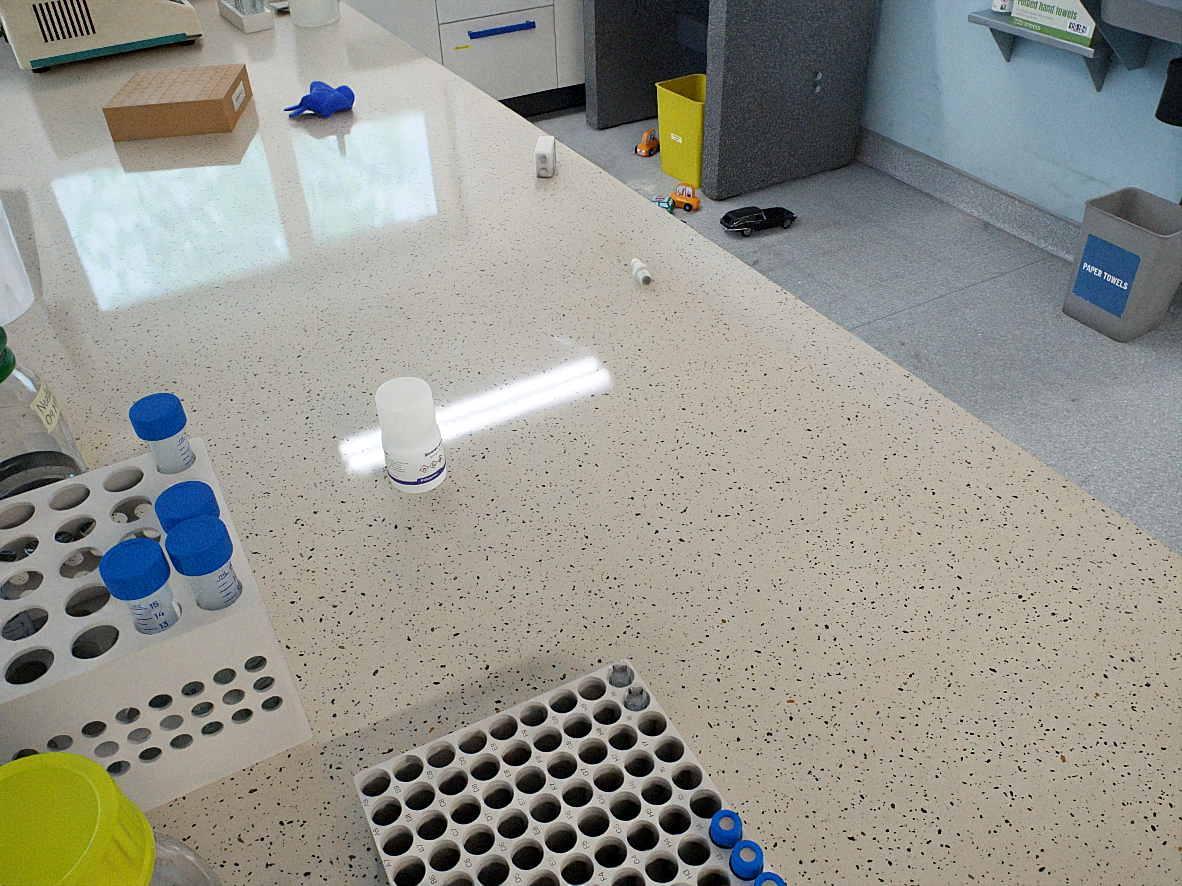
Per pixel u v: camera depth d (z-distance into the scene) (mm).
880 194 2990
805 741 410
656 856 346
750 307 702
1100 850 365
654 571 493
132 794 381
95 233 841
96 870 227
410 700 433
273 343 681
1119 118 2355
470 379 637
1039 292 2480
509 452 574
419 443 526
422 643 459
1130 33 2159
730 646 452
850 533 511
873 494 535
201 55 1285
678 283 733
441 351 666
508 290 732
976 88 2710
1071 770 393
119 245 819
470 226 824
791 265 2630
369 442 586
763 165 2982
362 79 1169
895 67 2952
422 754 378
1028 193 2675
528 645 456
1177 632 449
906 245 2709
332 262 779
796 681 435
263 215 857
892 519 518
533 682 439
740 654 448
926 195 2977
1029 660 440
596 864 340
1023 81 2565
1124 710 416
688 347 661
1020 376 2178
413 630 466
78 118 1096
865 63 2961
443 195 879
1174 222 2220
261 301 731
